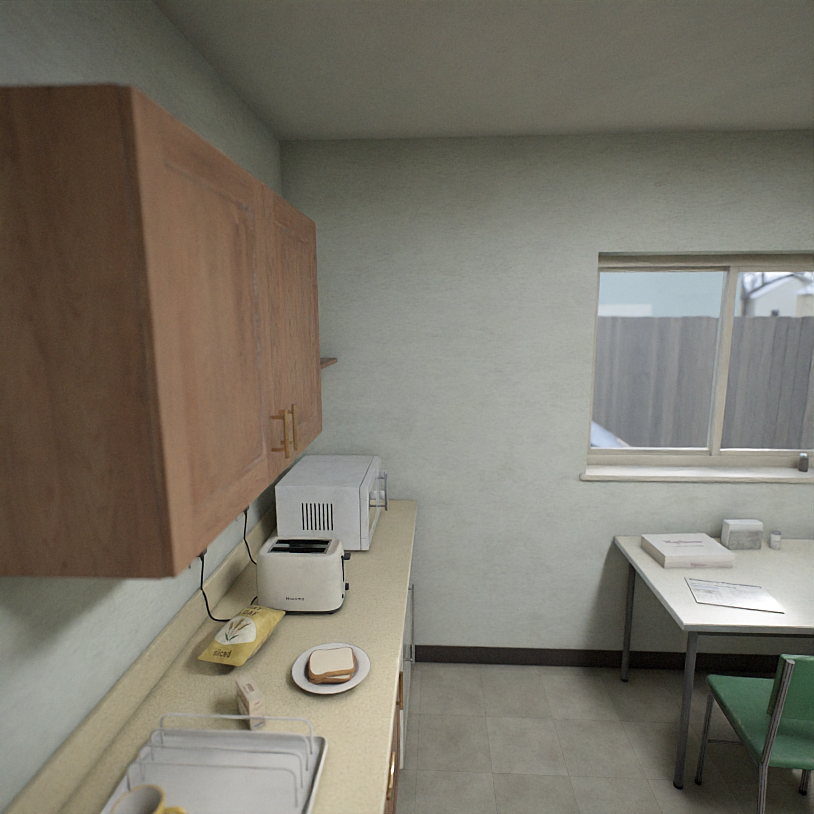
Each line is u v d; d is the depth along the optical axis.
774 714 1.563
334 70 1.705
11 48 0.890
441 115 2.093
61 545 0.808
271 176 2.278
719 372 2.637
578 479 2.591
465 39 1.517
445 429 2.582
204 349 0.907
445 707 2.483
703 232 2.362
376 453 2.622
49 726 0.985
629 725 2.369
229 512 1.017
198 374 0.884
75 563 0.812
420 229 2.423
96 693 1.121
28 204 0.720
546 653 2.759
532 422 2.553
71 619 1.043
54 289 0.739
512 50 1.581
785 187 2.312
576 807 1.976
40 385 0.765
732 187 2.323
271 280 1.266
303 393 1.578
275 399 1.302
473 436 2.581
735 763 2.166
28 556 0.814
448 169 2.371
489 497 2.631
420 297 2.477
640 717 2.416
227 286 1.004
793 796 2.017
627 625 2.597
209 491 0.943
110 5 1.158
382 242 2.442
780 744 1.664
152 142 0.737
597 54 1.607
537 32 1.481
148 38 1.310
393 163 2.379
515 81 1.791
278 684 1.320
